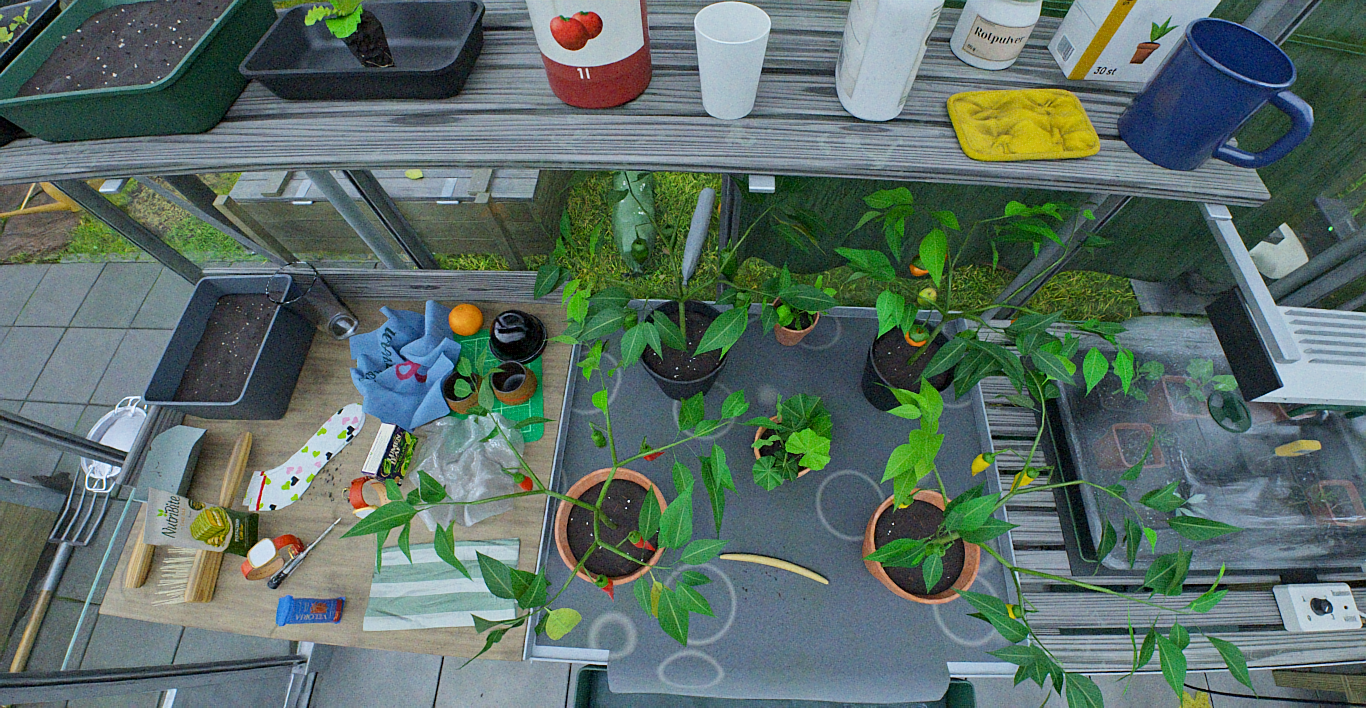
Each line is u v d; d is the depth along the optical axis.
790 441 0.670
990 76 0.416
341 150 0.376
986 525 0.364
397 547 0.749
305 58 0.425
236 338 0.834
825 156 0.370
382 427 0.760
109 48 0.390
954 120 0.380
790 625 0.720
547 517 0.766
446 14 0.415
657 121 0.386
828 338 0.927
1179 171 0.369
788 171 0.374
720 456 0.450
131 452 0.752
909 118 0.393
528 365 0.886
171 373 0.787
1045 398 0.481
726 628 0.718
